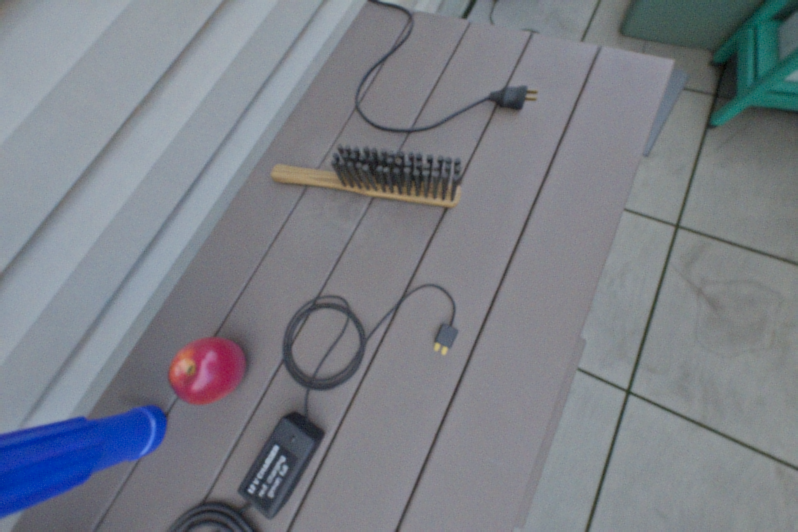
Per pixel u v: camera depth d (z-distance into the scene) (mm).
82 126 314
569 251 338
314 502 300
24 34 262
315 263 377
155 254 452
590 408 783
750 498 689
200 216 489
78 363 416
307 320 357
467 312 334
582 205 352
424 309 341
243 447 325
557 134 384
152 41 338
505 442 293
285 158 432
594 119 383
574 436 770
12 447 223
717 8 936
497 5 1246
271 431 325
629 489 724
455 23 464
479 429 299
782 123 935
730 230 864
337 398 326
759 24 879
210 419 338
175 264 482
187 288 392
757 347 772
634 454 743
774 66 774
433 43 458
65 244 346
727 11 932
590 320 845
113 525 320
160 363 366
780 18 896
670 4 975
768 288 808
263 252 393
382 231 377
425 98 430
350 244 378
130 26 316
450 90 428
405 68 451
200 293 387
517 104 387
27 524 332
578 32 1148
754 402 740
